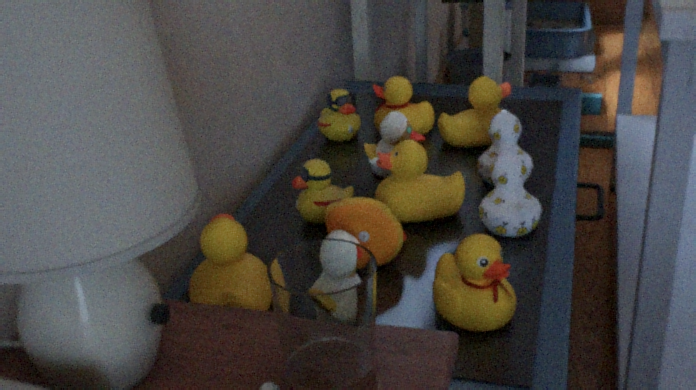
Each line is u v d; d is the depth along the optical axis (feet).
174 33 3.259
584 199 7.139
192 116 3.465
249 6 3.974
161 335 2.224
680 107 2.737
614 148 7.047
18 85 1.500
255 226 3.466
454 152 4.077
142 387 2.025
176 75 3.300
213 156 3.697
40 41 1.492
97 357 1.890
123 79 1.618
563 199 3.558
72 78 1.538
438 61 9.482
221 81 3.723
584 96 8.927
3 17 1.457
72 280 1.855
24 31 1.475
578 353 5.184
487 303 2.625
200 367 2.086
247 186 4.113
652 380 3.236
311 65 4.966
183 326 2.258
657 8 2.822
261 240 3.350
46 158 1.556
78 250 1.632
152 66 1.706
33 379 2.078
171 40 3.239
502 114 3.635
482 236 2.646
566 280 2.965
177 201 1.791
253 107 4.116
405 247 3.233
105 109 1.594
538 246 3.183
